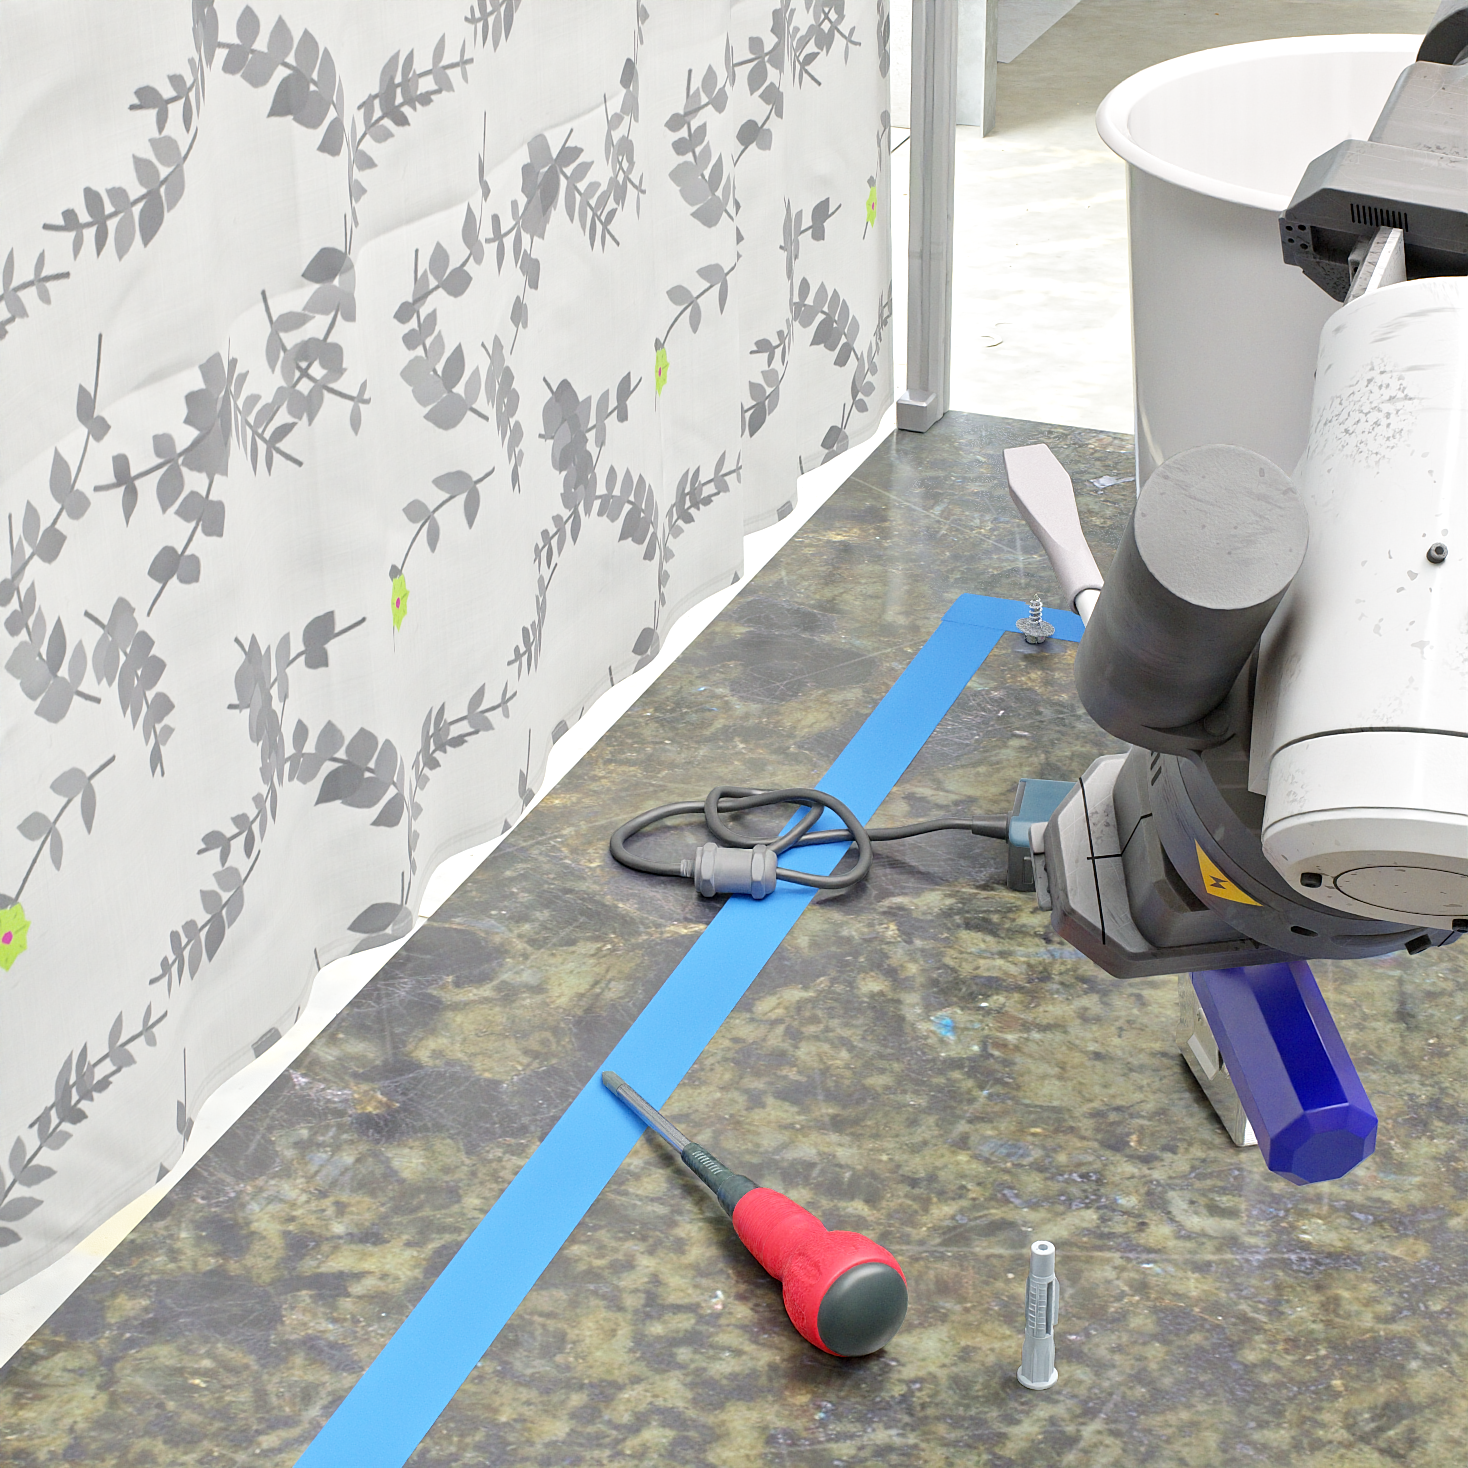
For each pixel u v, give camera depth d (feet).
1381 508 1.978
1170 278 4.197
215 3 3.315
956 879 4.126
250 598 3.548
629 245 4.391
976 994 3.869
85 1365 3.237
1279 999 2.679
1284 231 3.310
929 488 5.328
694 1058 3.745
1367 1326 3.272
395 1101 3.670
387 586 3.838
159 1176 3.528
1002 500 5.277
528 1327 3.286
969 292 13.631
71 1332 3.287
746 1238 3.340
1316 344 4.048
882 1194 3.493
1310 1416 3.143
